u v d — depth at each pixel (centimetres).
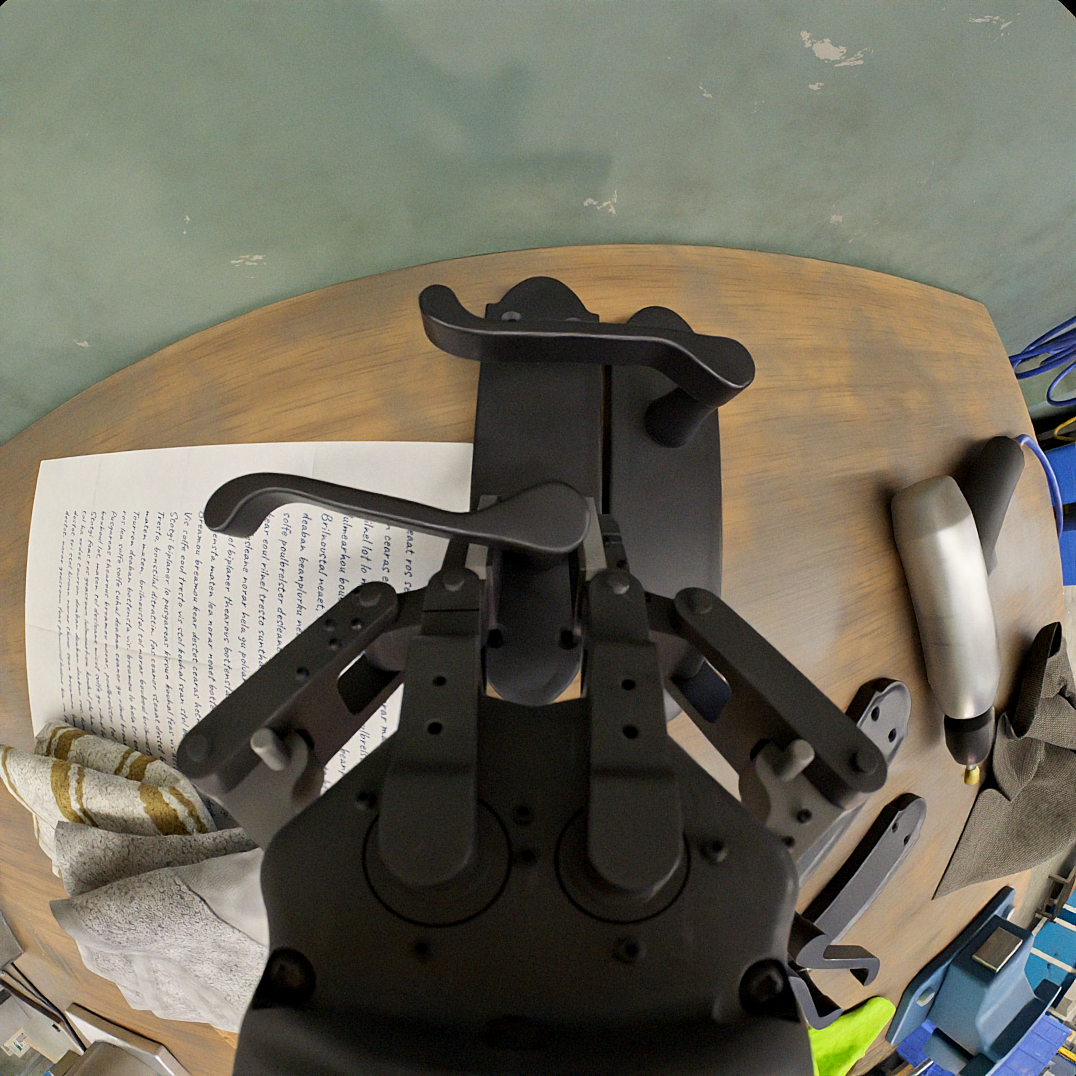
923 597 15.1
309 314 15.5
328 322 15.5
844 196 13.8
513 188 13.5
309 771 6.5
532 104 9.6
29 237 5.5
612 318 16.7
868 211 14.6
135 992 6.6
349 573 14.5
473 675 6.9
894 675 16.4
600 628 8.4
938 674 14.8
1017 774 15.3
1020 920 105.9
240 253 12.3
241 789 5.8
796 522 16.5
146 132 5.4
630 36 6.9
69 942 9.3
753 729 7.3
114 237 8.2
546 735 6.6
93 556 13.3
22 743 11.3
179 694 13.2
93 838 7.9
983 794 16.2
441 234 15.3
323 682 7.4
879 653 16.4
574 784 5.9
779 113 9.5
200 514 14.1
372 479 15.0
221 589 13.9
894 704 15.5
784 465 16.8
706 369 10.3
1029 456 20.2
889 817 15.0
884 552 17.0
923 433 18.3
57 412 13.6
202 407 14.6
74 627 12.8
